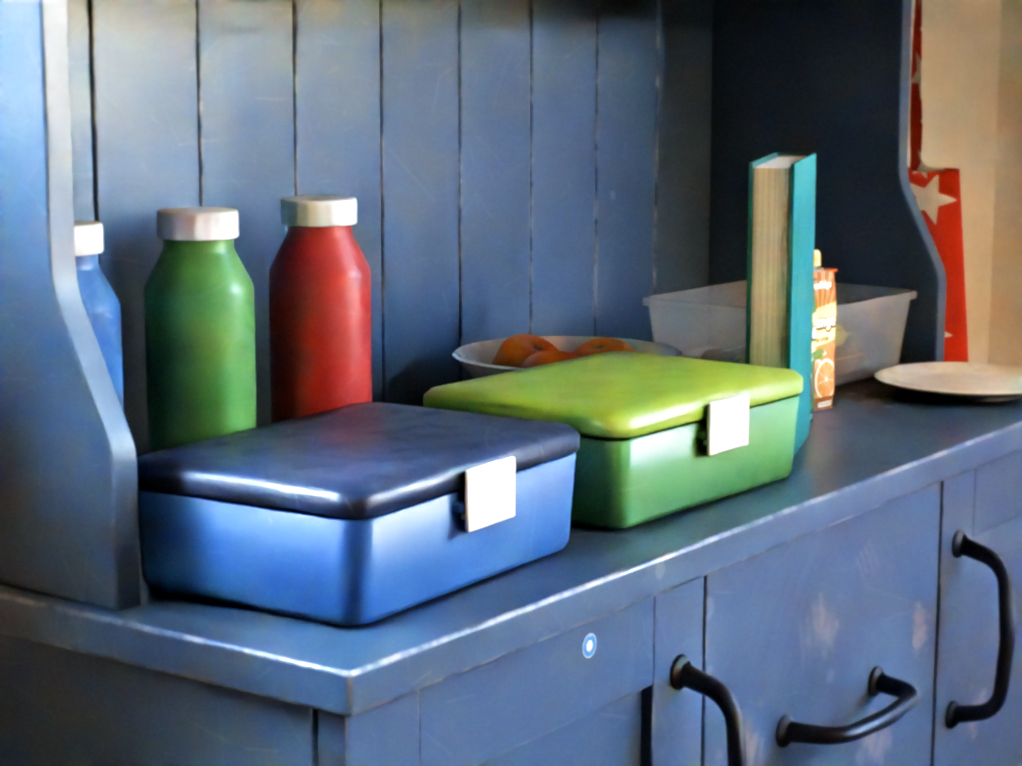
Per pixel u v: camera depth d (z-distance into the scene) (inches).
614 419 48.45
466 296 65.59
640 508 49.41
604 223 71.42
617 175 71.78
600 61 70.29
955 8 94.47
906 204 72.56
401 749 40.72
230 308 49.89
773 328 56.13
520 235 67.59
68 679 43.46
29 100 41.92
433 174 63.68
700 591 49.40
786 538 51.57
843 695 56.04
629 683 47.26
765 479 53.80
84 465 42.40
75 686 43.37
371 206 61.48
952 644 61.52
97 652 42.27
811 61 73.91
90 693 43.13
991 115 98.74
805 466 56.50
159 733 42.12
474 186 65.38
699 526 49.72
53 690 43.77
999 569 60.25
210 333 49.73
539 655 44.25
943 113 94.50
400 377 63.34
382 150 61.68
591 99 70.08
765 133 75.31
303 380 53.45
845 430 61.54
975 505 61.91
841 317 74.55
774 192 55.56
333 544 40.86
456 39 63.94
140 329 54.50
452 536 43.25
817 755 55.15
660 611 48.02
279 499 41.29
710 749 50.52
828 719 55.46
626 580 45.81
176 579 43.26
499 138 66.18
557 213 69.13
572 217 69.85
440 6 63.16
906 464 56.85
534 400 50.16
